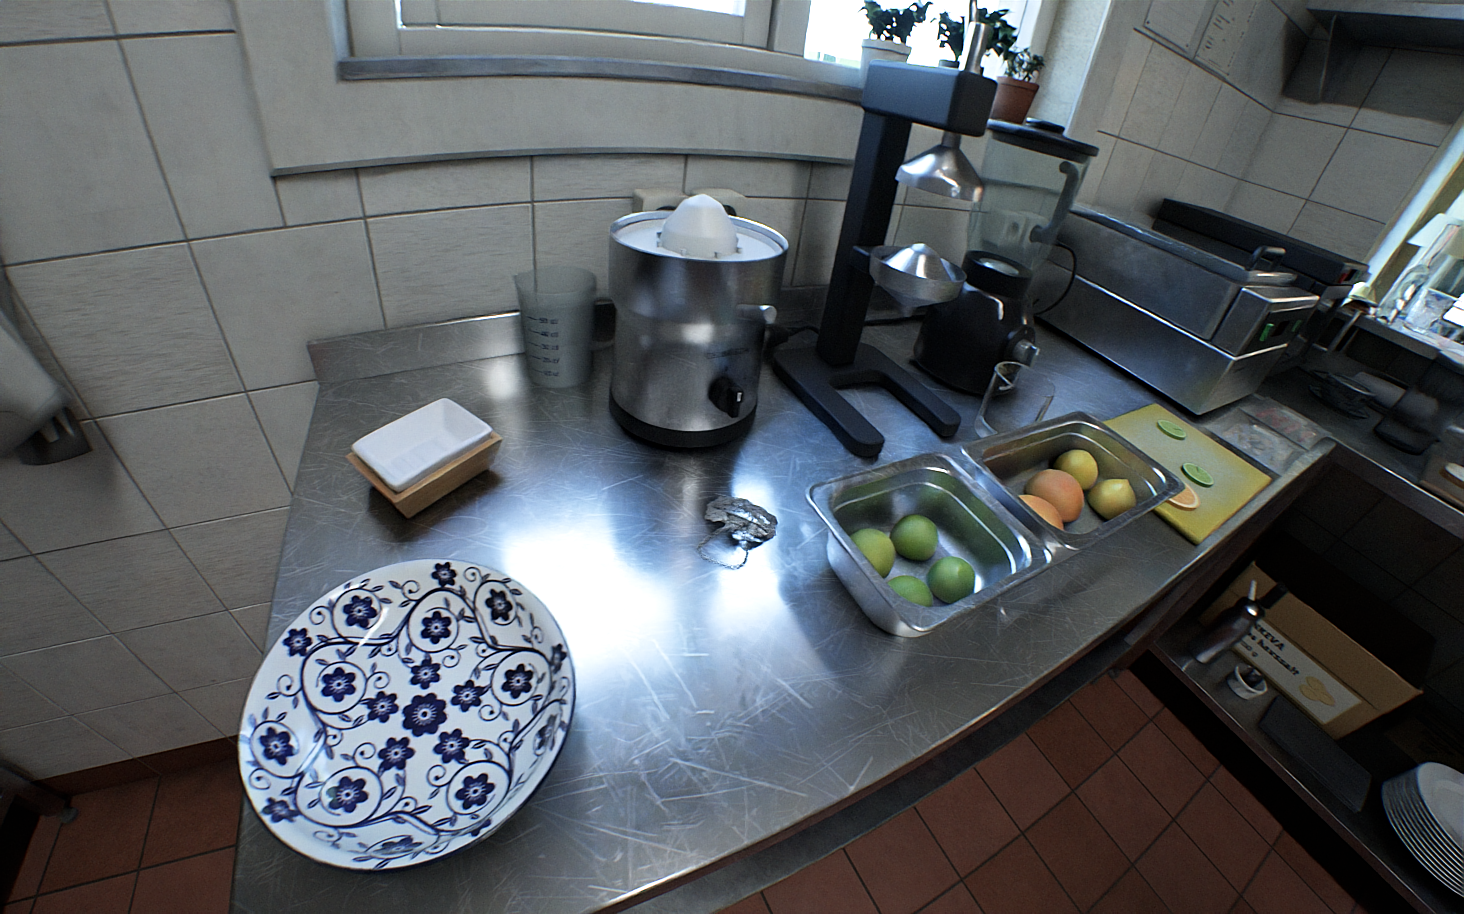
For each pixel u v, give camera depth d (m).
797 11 0.690
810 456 0.601
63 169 0.384
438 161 0.549
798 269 0.847
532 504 0.501
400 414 0.588
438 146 0.528
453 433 0.531
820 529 0.512
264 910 0.220
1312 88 1.061
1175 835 1.002
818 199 0.785
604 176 0.641
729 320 0.491
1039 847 0.995
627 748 0.330
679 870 0.272
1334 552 1.202
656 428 0.564
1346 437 0.832
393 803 0.268
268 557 0.736
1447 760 0.891
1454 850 0.713
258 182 0.476
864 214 0.610
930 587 0.455
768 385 0.713
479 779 0.288
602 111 0.583
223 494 0.648
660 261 0.457
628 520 0.498
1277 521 1.305
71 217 0.407
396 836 0.248
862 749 0.341
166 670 0.763
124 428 0.539
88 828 0.790
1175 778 1.114
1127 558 0.509
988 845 1.002
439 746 0.302
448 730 0.312
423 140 0.518
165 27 0.366
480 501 0.495
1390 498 1.072
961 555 0.491
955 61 0.748
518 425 0.594
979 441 0.545
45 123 0.359
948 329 0.729
